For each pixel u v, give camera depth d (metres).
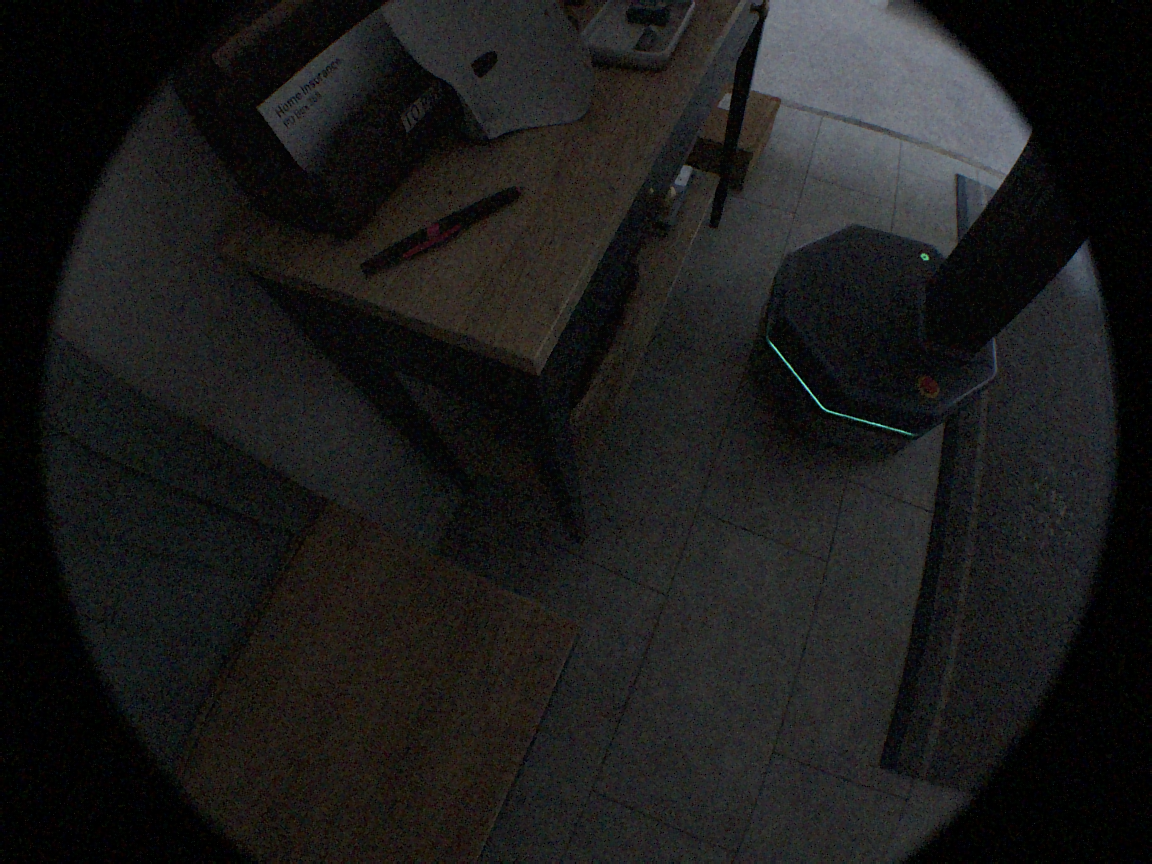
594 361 1.020
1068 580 0.926
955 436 1.094
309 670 0.547
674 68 0.455
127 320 0.344
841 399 0.916
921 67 1.791
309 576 0.595
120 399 0.340
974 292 0.769
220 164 0.370
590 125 0.420
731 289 1.318
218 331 0.432
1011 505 1.014
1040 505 1.007
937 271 0.923
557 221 0.371
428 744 0.508
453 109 0.426
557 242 0.362
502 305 0.340
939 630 0.922
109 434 0.338
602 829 0.830
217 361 0.443
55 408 0.285
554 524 1.080
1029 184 0.617
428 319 0.339
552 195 0.384
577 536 0.974
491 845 0.826
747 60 0.948
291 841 0.464
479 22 0.379
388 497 0.841
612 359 0.808
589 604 1.005
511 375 0.389
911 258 1.023
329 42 0.350
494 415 0.845
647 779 0.862
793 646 0.942
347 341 0.495
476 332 0.332
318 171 0.346
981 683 0.868
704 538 1.046
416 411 0.758
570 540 1.063
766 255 1.362
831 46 1.854
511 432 0.923
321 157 0.344
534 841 0.827
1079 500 0.999
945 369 0.903
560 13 0.381
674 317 1.291
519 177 0.396
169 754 0.484
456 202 0.388
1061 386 1.128
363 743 0.511
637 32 0.484
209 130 0.323
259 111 0.292
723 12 0.507
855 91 1.699
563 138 0.414
